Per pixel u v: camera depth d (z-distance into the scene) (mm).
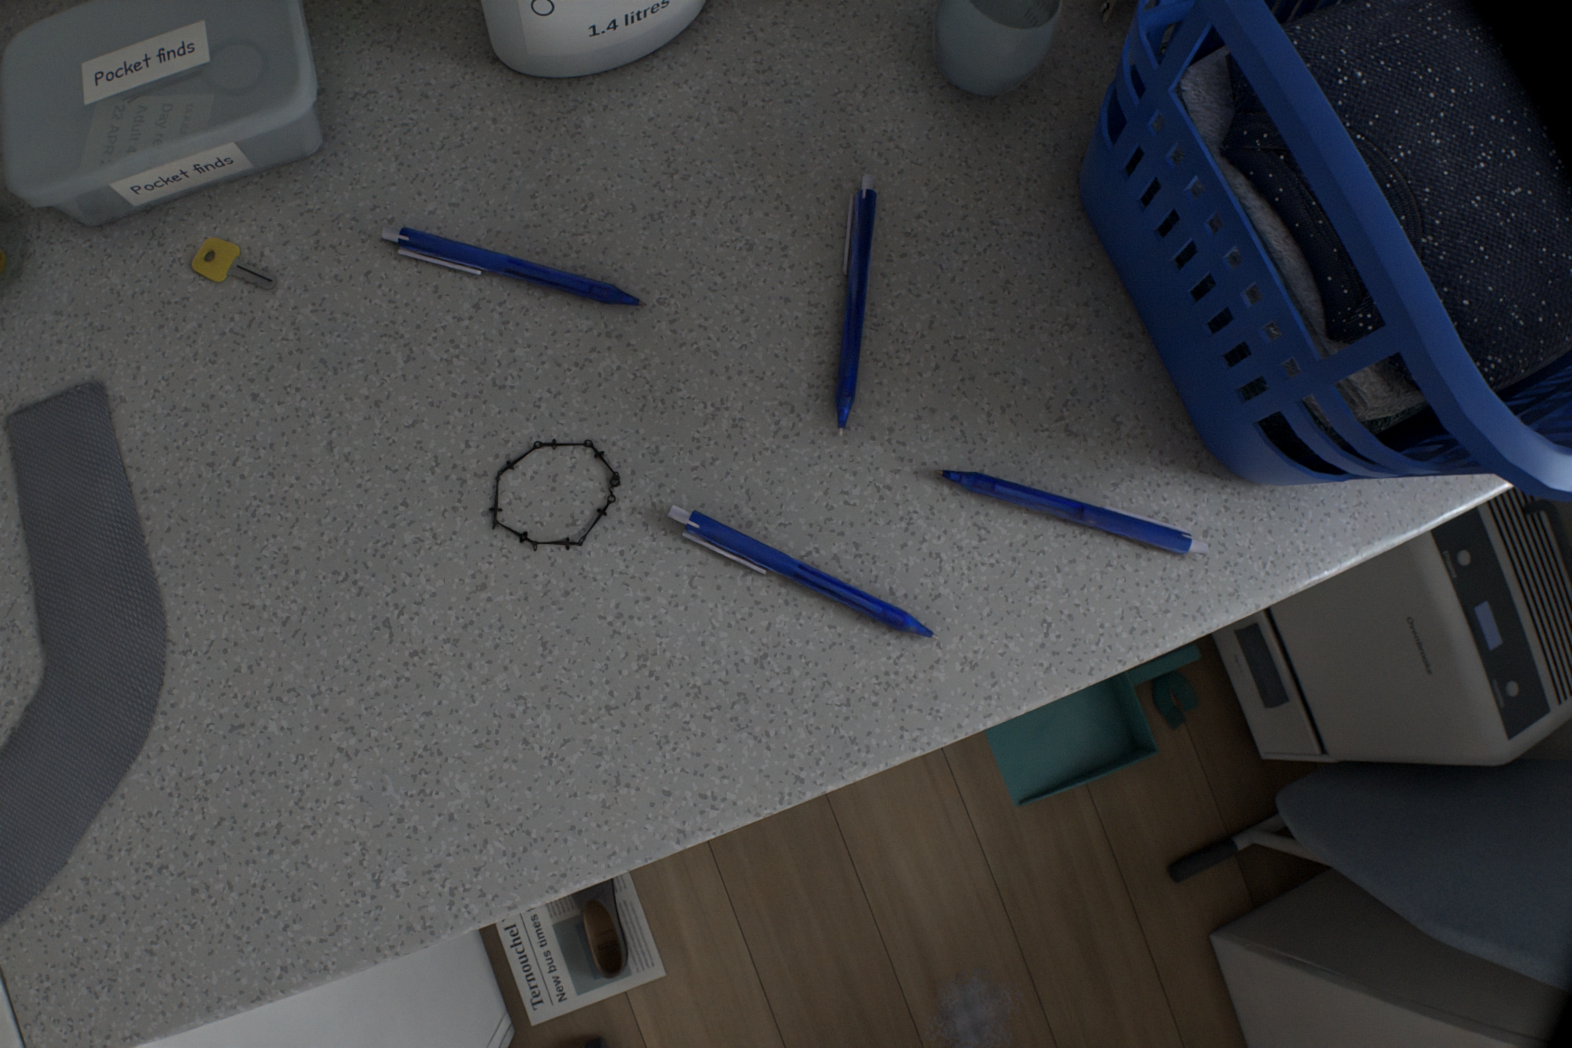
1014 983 1247
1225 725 1301
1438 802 933
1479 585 847
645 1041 1236
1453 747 887
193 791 408
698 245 449
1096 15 472
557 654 418
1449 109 336
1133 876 1269
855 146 458
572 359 440
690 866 1272
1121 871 1270
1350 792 1053
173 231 451
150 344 441
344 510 428
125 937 398
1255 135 362
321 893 401
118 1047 390
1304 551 426
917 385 438
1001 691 415
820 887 1268
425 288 445
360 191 454
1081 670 417
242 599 422
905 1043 1235
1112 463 432
